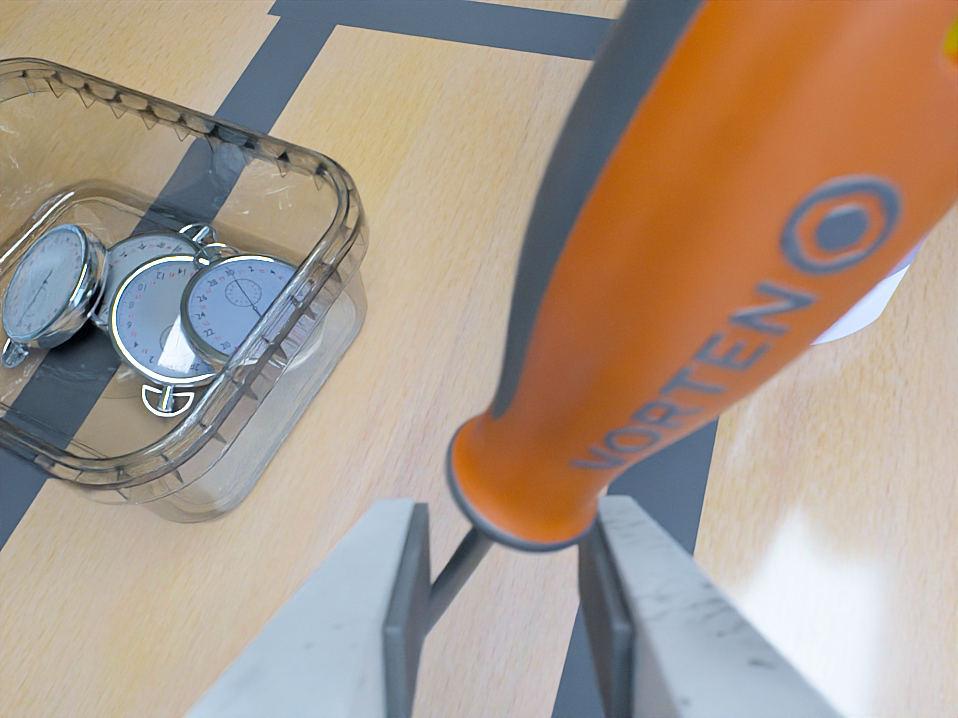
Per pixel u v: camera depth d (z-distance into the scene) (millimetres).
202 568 285
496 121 387
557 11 424
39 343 319
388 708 77
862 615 260
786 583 267
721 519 279
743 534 276
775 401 300
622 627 76
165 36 439
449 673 261
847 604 262
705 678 61
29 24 454
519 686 257
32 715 265
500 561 278
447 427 306
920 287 320
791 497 281
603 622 82
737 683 61
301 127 395
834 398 299
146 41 438
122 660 272
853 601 262
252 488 299
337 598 77
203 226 351
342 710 58
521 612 269
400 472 298
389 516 100
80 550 293
